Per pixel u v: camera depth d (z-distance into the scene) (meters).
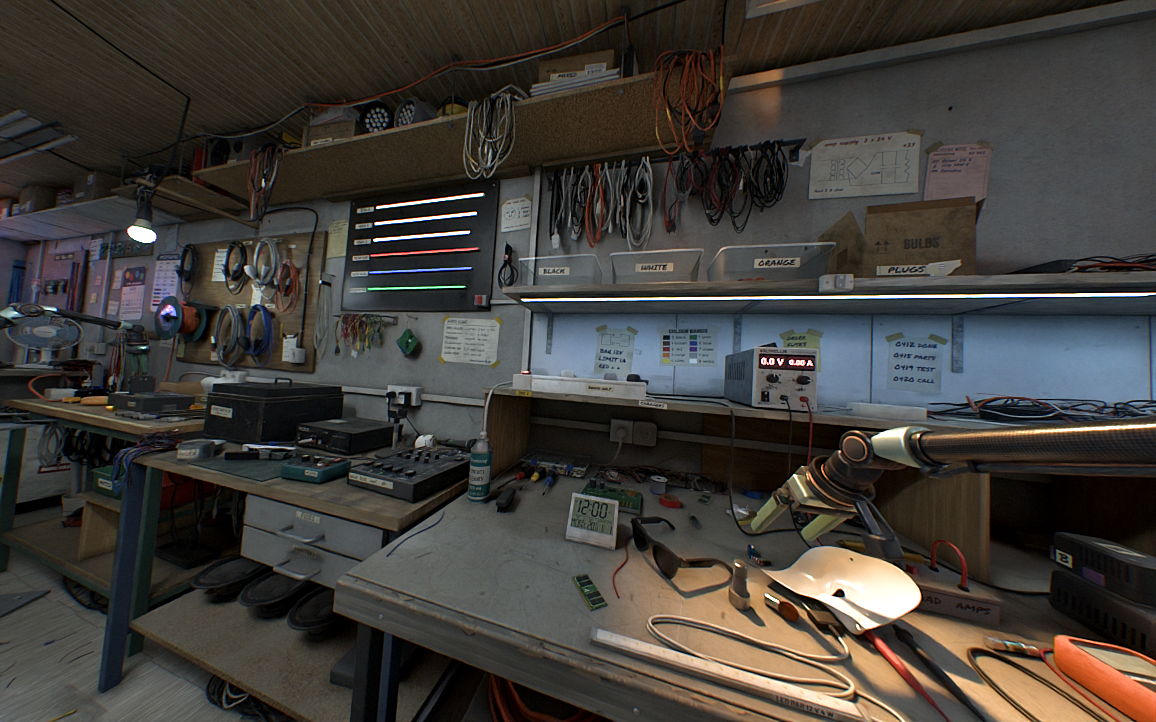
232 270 1.748
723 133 1.050
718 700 0.312
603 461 1.100
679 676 0.332
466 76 1.112
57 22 1.013
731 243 1.022
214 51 1.081
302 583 1.045
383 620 0.416
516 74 1.091
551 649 0.354
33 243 2.515
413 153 1.191
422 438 1.053
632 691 0.321
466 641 0.379
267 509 0.743
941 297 0.706
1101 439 0.191
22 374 1.767
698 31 0.920
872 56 0.918
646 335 1.075
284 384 1.256
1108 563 0.430
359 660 0.466
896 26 0.876
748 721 0.292
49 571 1.375
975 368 0.823
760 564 0.546
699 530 0.660
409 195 1.413
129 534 0.941
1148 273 0.548
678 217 1.076
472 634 0.377
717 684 0.325
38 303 2.469
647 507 0.760
